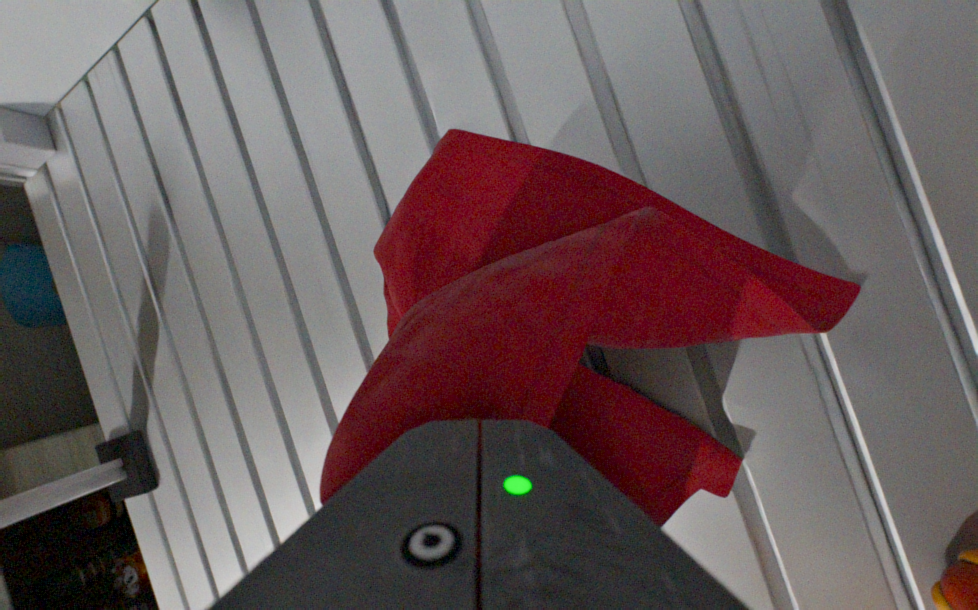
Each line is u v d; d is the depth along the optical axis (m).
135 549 0.977
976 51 0.168
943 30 0.171
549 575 0.050
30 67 0.351
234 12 0.305
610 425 0.233
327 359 0.307
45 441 0.631
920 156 0.177
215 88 0.319
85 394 1.078
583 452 0.239
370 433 0.111
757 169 0.205
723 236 0.206
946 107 0.173
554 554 0.053
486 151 0.244
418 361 0.126
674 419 0.217
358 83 0.273
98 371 0.415
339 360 0.303
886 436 0.191
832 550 0.204
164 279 0.364
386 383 0.122
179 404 0.375
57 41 0.337
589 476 0.071
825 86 0.186
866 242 0.187
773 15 0.190
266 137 0.306
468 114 0.248
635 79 0.214
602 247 0.145
